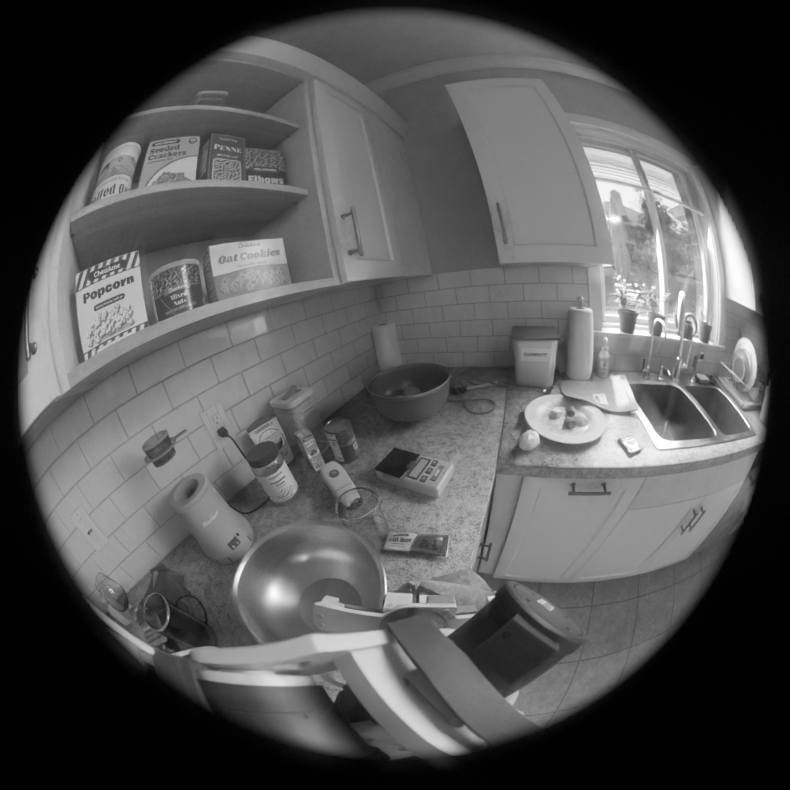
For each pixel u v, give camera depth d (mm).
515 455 528
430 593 170
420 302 1089
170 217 224
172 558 292
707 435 237
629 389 546
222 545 319
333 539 340
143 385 327
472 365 1104
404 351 1244
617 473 368
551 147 330
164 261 329
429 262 970
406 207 762
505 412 712
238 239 509
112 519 179
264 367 652
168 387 389
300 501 515
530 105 254
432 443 652
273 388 684
